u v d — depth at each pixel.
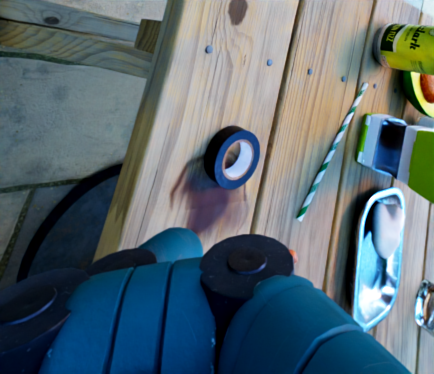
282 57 0.401
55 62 0.924
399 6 0.564
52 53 0.501
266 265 0.109
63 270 0.114
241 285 0.101
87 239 0.957
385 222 0.515
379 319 0.536
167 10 0.333
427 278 0.688
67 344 0.094
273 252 0.115
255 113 0.381
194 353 0.095
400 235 0.569
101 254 0.312
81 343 0.094
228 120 0.358
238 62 0.360
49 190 0.944
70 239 0.937
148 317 0.098
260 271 0.106
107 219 0.320
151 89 0.321
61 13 0.556
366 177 0.539
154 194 0.313
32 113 0.901
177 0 0.323
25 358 0.091
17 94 0.880
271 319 0.091
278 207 0.418
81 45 0.491
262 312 0.093
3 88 0.863
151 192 0.311
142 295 0.101
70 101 0.949
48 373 0.092
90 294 0.102
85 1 0.950
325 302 0.097
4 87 0.864
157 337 0.096
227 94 0.354
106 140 1.016
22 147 0.897
